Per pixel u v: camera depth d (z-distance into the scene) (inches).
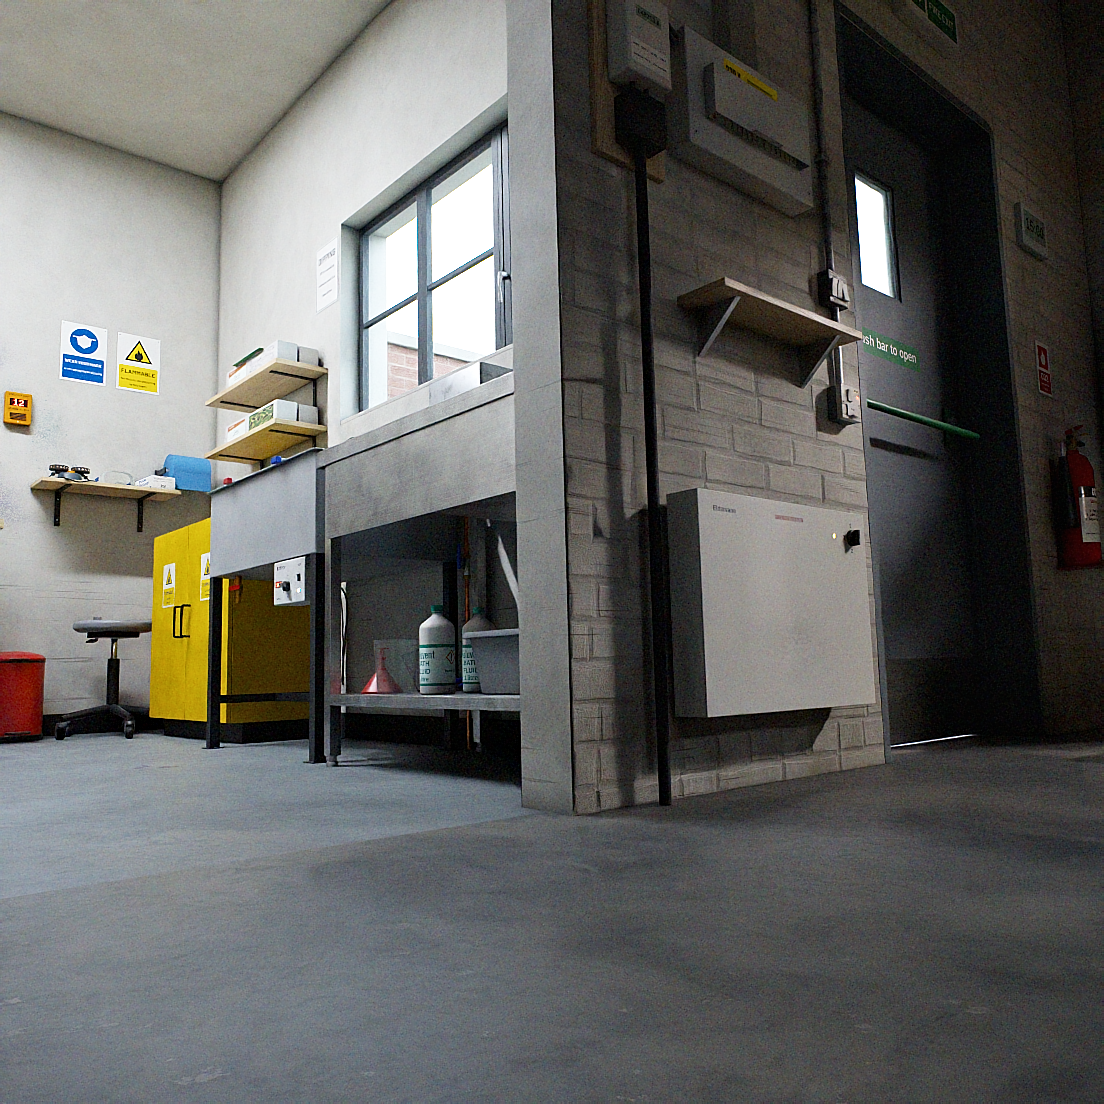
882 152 119.65
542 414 69.08
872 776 80.90
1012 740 111.82
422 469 88.82
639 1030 25.99
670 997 28.50
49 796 81.34
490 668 85.97
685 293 76.34
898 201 121.09
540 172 71.08
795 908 38.39
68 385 177.31
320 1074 23.66
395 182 144.28
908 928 35.15
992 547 121.44
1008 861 46.16
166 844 56.64
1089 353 141.51
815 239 92.59
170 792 82.02
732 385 80.82
